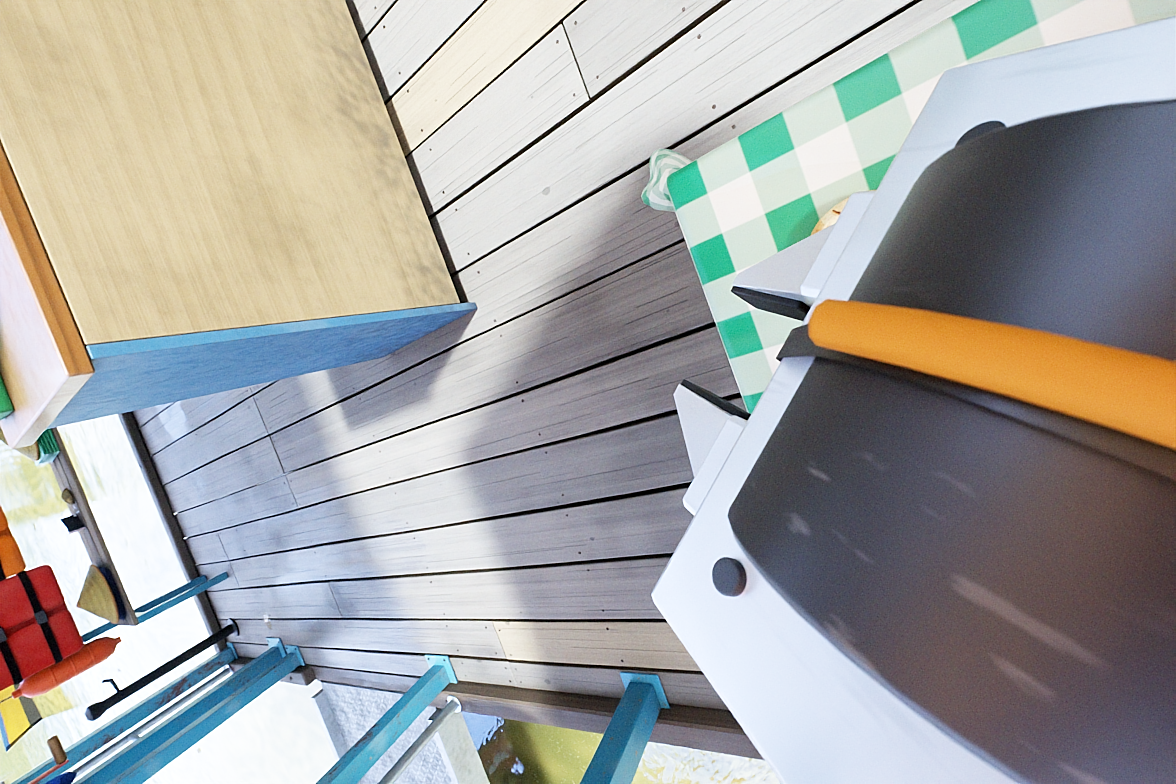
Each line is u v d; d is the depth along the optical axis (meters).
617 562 1.290
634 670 1.345
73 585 7.047
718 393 1.048
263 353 0.949
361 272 1.044
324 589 2.150
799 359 0.079
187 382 0.954
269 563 2.378
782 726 0.062
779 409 0.078
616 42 0.989
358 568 1.967
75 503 2.371
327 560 2.081
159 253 0.741
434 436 1.548
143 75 0.796
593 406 1.218
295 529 2.165
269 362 1.046
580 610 1.396
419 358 1.502
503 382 1.350
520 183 1.180
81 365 0.632
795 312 0.117
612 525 1.269
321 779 1.418
